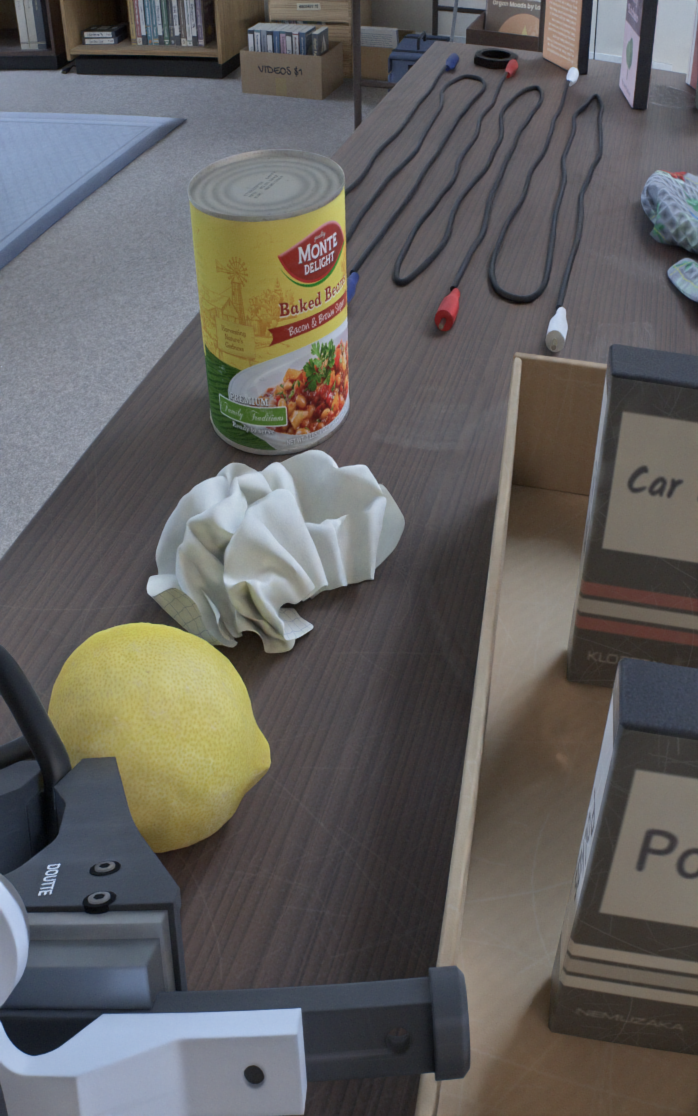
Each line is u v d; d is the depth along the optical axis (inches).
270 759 12.32
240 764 10.61
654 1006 8.72
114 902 5.17
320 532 14.31
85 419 70.73
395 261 23.11
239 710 10.73
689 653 12.16
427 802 11.79
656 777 6.99
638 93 32.42
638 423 10.56
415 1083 9.24
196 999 4.76
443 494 16.32
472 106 32.62
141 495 16.45
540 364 14.84
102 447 17.54
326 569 14.36
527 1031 9.45
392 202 25.93
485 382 18.95
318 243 15.41
